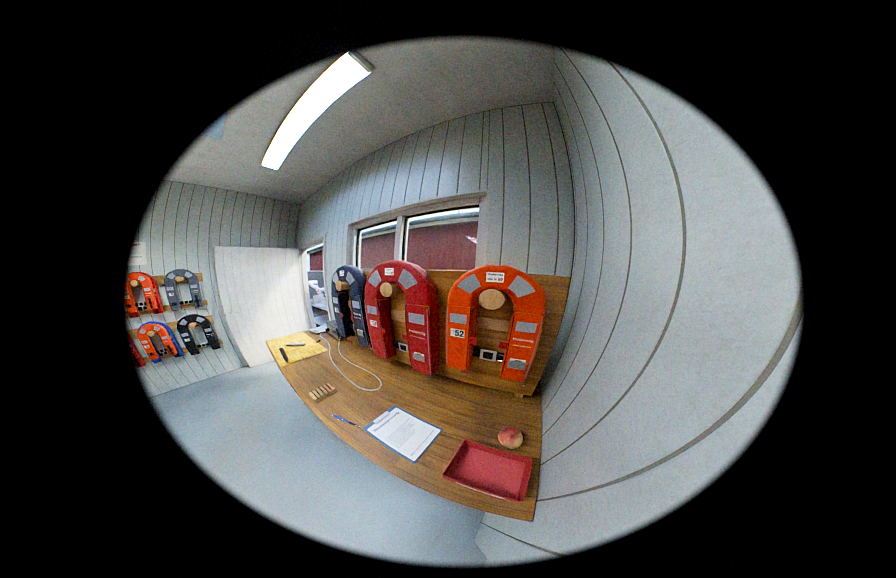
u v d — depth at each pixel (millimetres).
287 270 1480
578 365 349
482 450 307
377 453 261
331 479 333
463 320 480
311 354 730
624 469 63
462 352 510
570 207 497
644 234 157
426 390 602
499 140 487
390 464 232
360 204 923
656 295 142
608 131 126
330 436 664
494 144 505
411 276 508
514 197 570
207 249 587
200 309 605
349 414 390
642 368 138
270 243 1264
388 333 676
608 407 167
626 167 141
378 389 565
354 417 383
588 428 183
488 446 324
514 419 440
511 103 343
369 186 857
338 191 1017
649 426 80
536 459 260
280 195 1041
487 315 521
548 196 516
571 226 520
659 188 98
